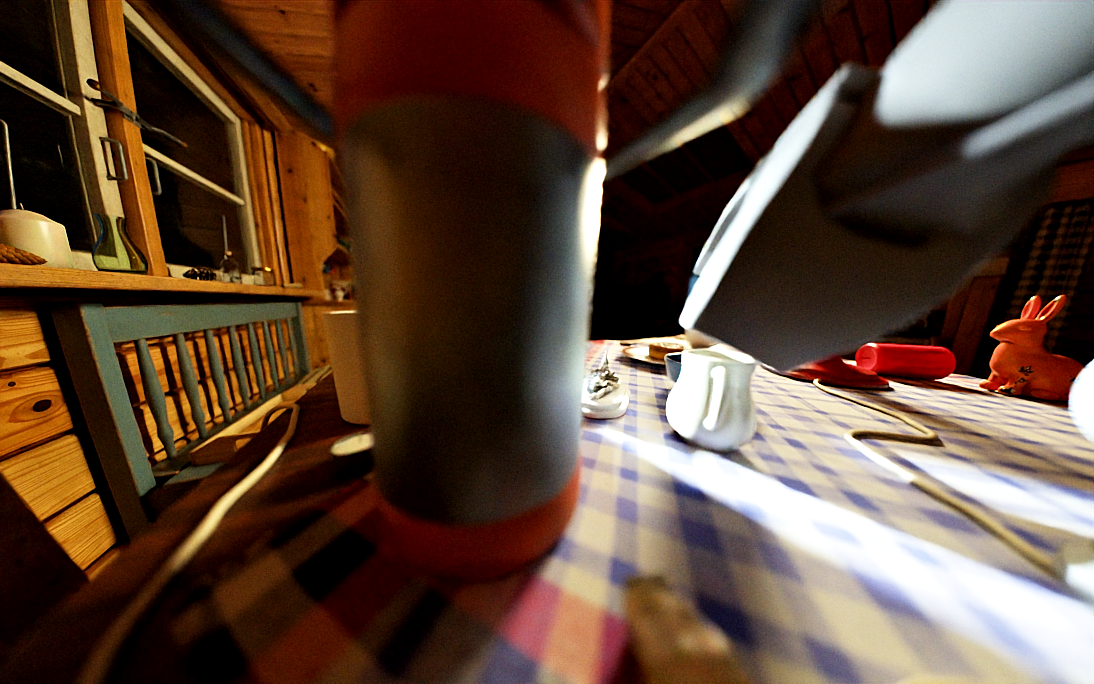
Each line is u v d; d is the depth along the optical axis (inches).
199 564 4.20
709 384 7.81
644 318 124.67
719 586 4.13
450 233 3.05
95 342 16.68
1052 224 35.79
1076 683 2.77
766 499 6.07
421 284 3.19
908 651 3.24
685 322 5.80
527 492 4.09
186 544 4.34
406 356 3.43
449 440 3.58
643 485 6.52
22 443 14.05
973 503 5.85
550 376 3.93
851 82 3.84
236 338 31.55
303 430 8.83
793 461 7.60
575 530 5.18
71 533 15.90
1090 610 3.52
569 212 3.64
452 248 3.09
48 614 5.23
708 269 5.43
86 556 16.54
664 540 4.98
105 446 17.52
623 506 5.83
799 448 8.32
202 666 2.96
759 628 3.56
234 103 35.86
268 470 6.70
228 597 3.73
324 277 65.83
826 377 15.44
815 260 4.07
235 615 3.51
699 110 3.10
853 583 4.14
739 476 6.91
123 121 21.26
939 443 8.63
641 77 58.03
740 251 4.47
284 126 41.69
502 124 2.93
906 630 3.47
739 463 7.49
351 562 4.38
